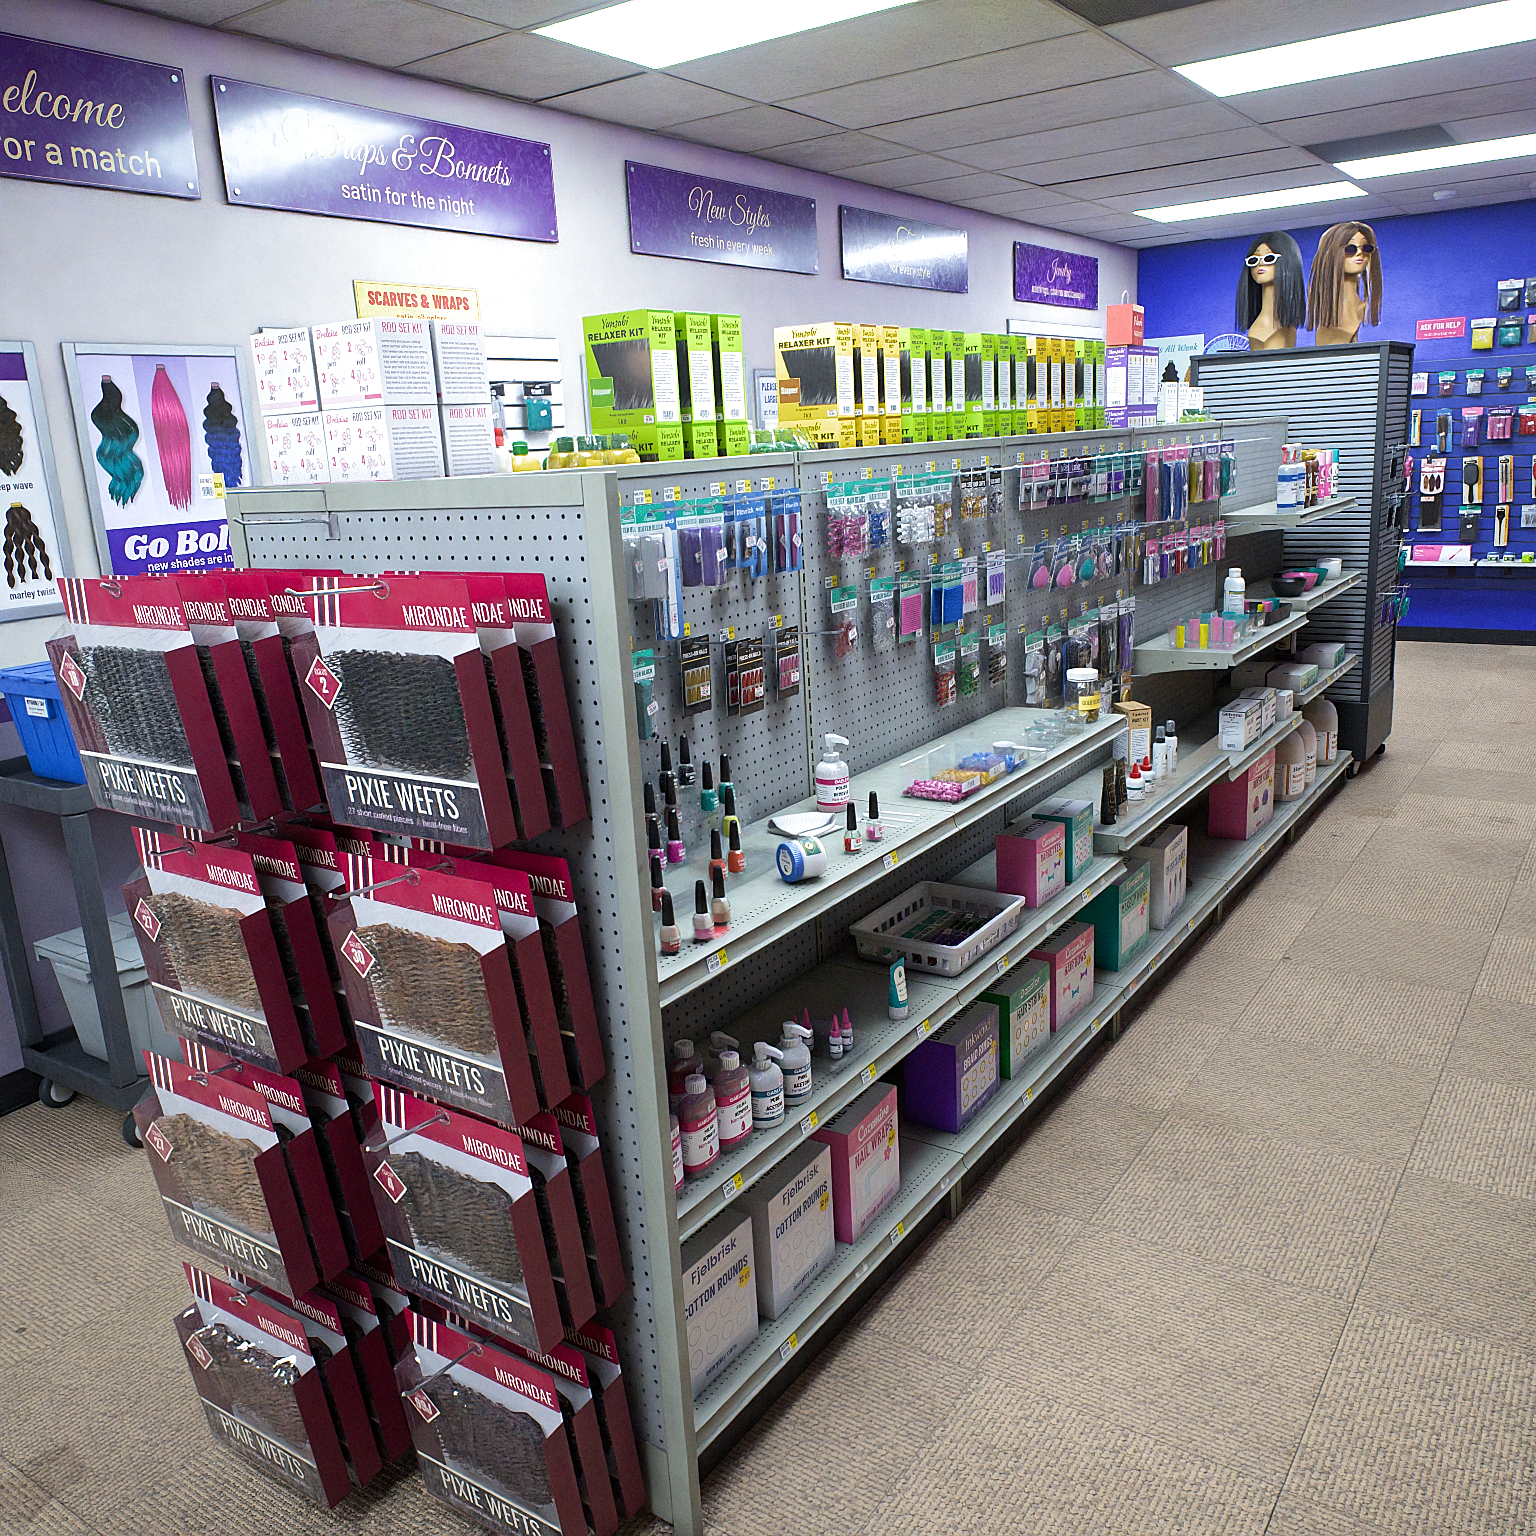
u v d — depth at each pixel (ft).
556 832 5.646
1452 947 12.606
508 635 5.038
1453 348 27.093
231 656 5.419
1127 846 10.728
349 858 5.554
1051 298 26.388
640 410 7.407
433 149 13.478
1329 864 15.081
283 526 6.221
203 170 11.523
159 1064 6.222
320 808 6.581
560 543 5.241
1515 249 26.086
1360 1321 7.531
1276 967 12.380
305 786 5.777
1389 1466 6.488
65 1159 10.115
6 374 10.329
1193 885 13.283
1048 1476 6.549
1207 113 16.890
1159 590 13.968
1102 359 12.662
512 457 7.617
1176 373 30.343
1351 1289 7.809
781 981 8.535
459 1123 5.544
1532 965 12.107
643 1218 5.915
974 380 10.665
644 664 6.929
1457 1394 6.933
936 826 7.879
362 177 12.809
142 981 10.173
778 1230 7.032
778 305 18.812
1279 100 16.432
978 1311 7.804
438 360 6.070
